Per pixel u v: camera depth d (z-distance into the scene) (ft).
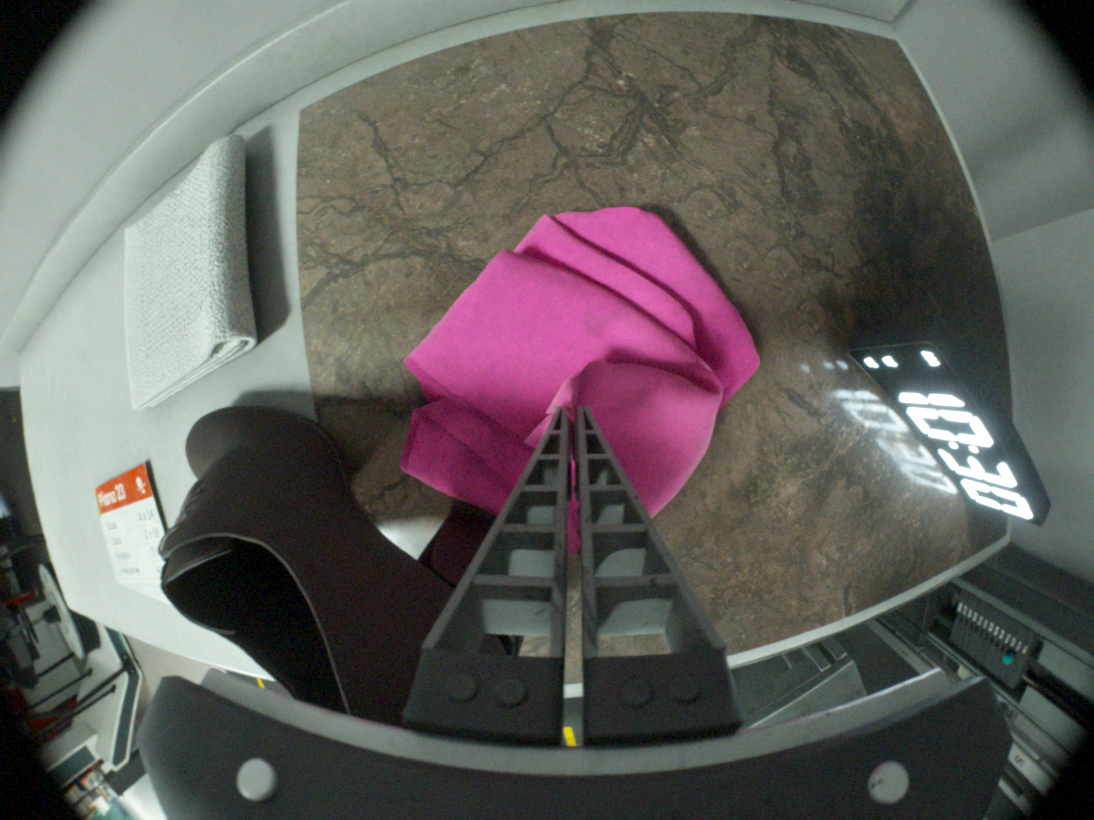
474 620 0.214
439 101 0.579
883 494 0.563
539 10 0.553
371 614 0.295
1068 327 1.796
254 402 0.654
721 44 0.526
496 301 0.514
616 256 0.541
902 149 0.506
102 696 3.545
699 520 0.594
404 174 0.594
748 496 0.585
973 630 2.459
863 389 0.556
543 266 0.514
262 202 0.627
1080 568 1.587
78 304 0.718
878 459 0.561
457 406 0.571
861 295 0.545
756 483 0.583
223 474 0.415
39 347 0.775
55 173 0.363
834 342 0.556
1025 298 2.339
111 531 0.734
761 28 0.511
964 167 0.491
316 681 0.354
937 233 0.514
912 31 0.491
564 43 0.552
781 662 3.564
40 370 0.780
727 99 0.537
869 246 0.535
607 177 0.569
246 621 0.367
